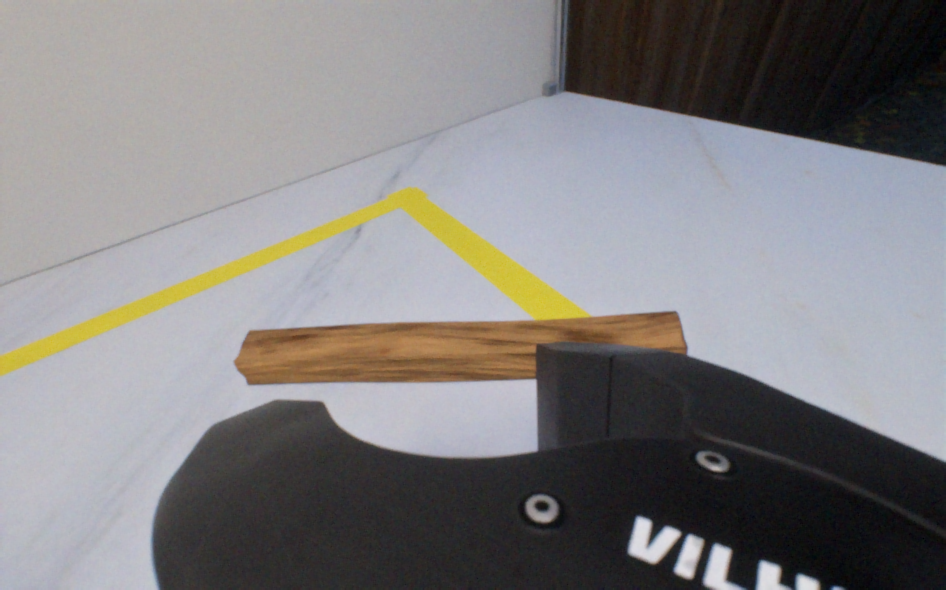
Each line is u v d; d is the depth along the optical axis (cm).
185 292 30.7
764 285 23.9
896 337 20.0
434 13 44.6
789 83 146.6
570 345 11.2
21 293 33.6
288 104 40.8
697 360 7.7
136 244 38.2
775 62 130.7
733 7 100.7
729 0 95.5
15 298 33.1
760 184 33.0
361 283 28.9
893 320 20.8
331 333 21.6
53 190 33.7
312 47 39.3
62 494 18.8
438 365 20.3
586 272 26.9
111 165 35.1
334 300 27.8
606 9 76.6
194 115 36.7
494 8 48.5
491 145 47.1
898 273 23.4
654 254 27.5
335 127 44.9
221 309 28.5
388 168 45.4
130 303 30.5
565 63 57.8
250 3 34.7
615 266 27.0
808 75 153.2
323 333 21.7
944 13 217.1
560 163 40.9
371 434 19.3
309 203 40.7
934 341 19.6
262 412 7.9
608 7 76.6
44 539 17.3
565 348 10.5
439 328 20.8
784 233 27.6
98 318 29.5
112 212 37.0
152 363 25.0
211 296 29.9
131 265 35.1
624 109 51.4
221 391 22.6
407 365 20.4
